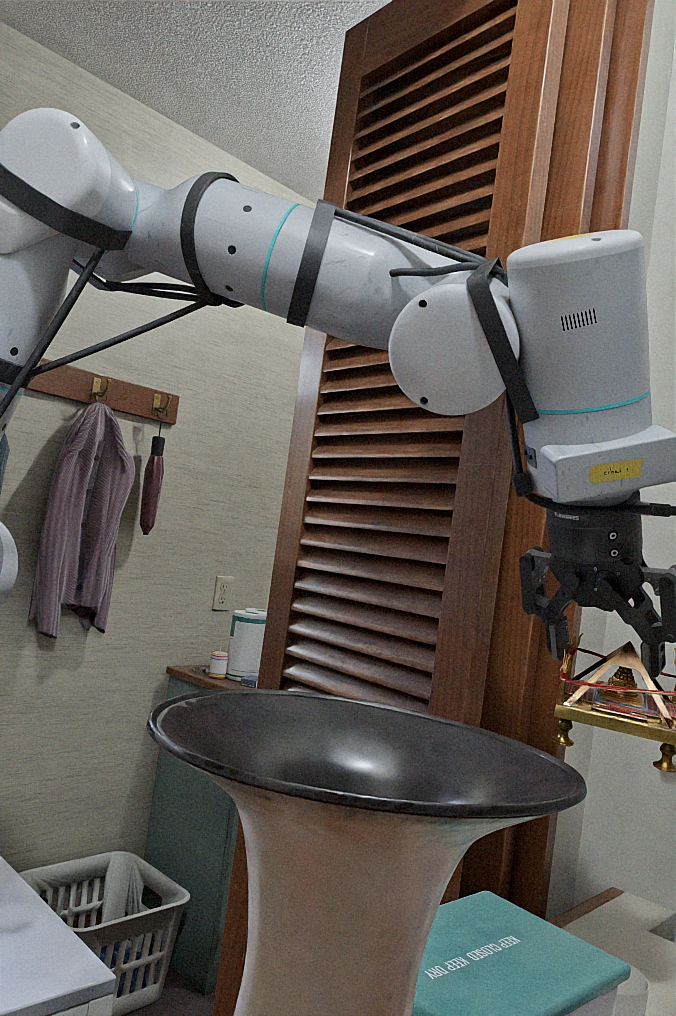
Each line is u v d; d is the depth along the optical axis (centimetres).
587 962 48.2
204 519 246.0
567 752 90.0
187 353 237.2
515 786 30.8
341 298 68.4
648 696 68.5
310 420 106.4
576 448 56.9
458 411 59.8
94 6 181.1
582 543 61.6
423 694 84.8
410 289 69.0
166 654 239.1
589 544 61.4
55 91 202.4
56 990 70.6
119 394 219.5
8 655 203.6
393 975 27.4
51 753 214.1
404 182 107.9
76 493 204.4
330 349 105.5
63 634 214.3
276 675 105.0
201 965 210.6
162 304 229.8
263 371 259.3
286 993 27.2
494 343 56.7
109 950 188.9
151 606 234.1
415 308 57.7
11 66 194.0
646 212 95.4
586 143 90.3
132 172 219.9
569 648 72.1
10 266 66.7
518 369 57.0
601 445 56.5
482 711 90.3
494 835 87.7
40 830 213.3
